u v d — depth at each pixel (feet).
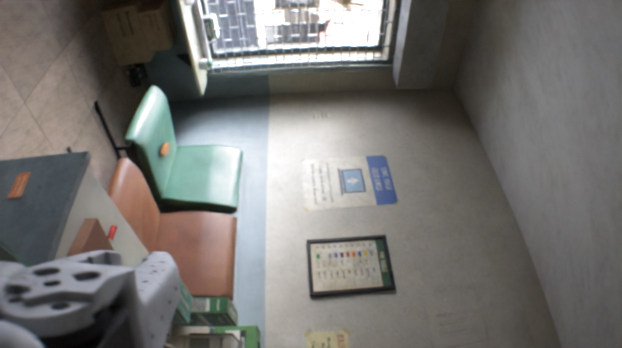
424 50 8.040
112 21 6.810
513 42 6.648
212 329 4.782
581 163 5.000
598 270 4.579
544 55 5.680
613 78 4.086
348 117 9.194
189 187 6.898
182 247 6.140
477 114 8.698
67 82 5.614
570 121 5.199
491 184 7.767
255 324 5.885
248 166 8.161
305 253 6.762
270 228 7.117
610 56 4.077
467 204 7.428
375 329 5.812
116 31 7.004
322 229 7.096
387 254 6.663
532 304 5.922
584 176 4.940
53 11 4.958
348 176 7.938
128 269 0.233
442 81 9.816
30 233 1.663
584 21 4.472
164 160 6.784
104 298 0.184
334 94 9.810
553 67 5.473
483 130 8.451
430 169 8.062
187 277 5.802
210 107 9.537
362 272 6.473
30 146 4.616
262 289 6.300
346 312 6.019
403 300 6.131
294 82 9.624
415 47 7.973
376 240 6.895
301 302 6.145
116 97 7.630
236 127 9.000
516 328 5.658
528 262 6.487
